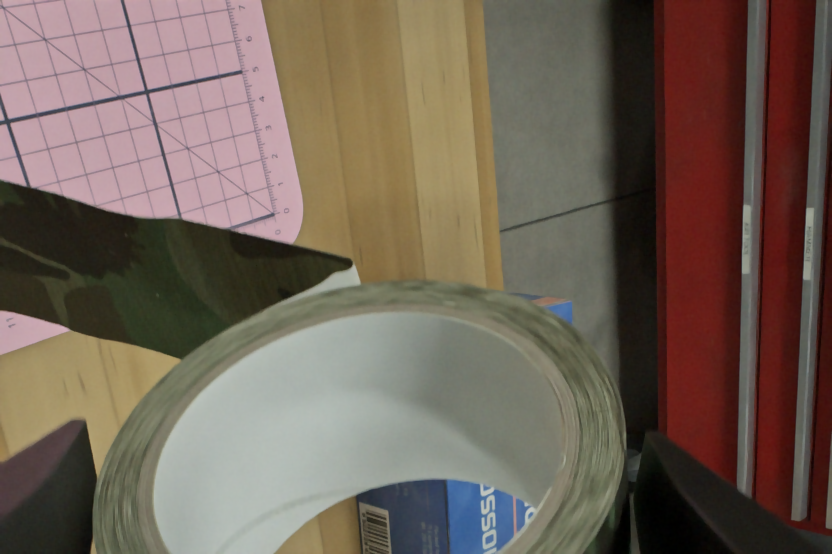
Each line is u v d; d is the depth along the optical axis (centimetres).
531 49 178.9
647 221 215.9
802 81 164.1
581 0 185.4
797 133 167.6
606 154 200.8
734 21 167.3
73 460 11.4
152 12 35.5
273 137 40.2
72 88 34.1
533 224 189.8
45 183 34.2
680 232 187.6
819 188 166.9
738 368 190.5
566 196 194.9
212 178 38.6
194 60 37.0
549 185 190.6
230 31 37.8
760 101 168.5
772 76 166.7
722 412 196.1
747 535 10.4
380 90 43.9
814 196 167.2
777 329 182.7
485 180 49.7
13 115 33.0
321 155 42.4
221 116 38.3
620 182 206.1
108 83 34.9
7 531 9.8
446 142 47.3
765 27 164.5
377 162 44.6
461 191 48.7
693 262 188.2
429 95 45.9
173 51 36.4
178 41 36.4
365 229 45.0
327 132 42.4
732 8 166.7
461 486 44.7
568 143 191.8
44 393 36.1
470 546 46.0
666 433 208.6
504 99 176.9
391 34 43.6
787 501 194.5
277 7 39.4
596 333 211.8
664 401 206.0
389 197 45.6
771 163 172.2
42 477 10.5
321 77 41.5
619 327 217.3
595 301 209.1
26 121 33.3
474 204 49.5
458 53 46.6
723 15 168.0
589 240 203.1
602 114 197.1
